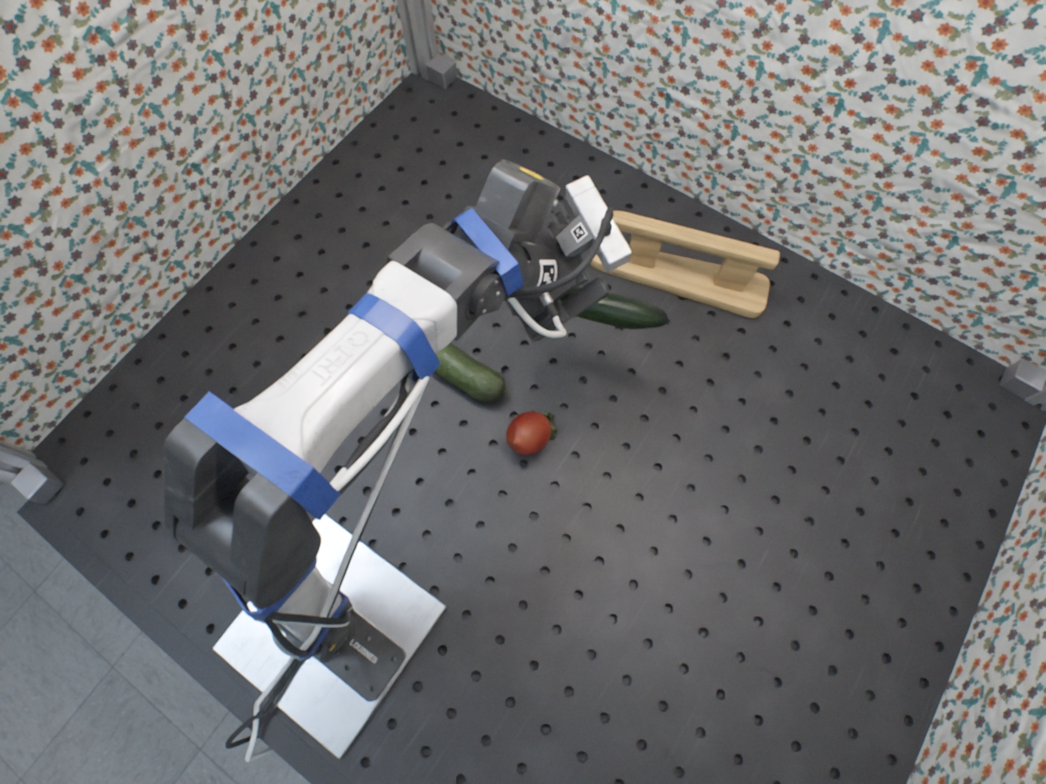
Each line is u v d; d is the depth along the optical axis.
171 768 1.395
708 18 0.755
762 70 0.768
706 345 0.921
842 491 0.836
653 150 0.991
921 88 0.669
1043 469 0.813
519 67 1.019
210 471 0.394
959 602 0.779
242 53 0.816
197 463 0.378
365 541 0.817
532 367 0.910
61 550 0.817
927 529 0.815
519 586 0.794
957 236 0.786
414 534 0.820
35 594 1.543
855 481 0.841
